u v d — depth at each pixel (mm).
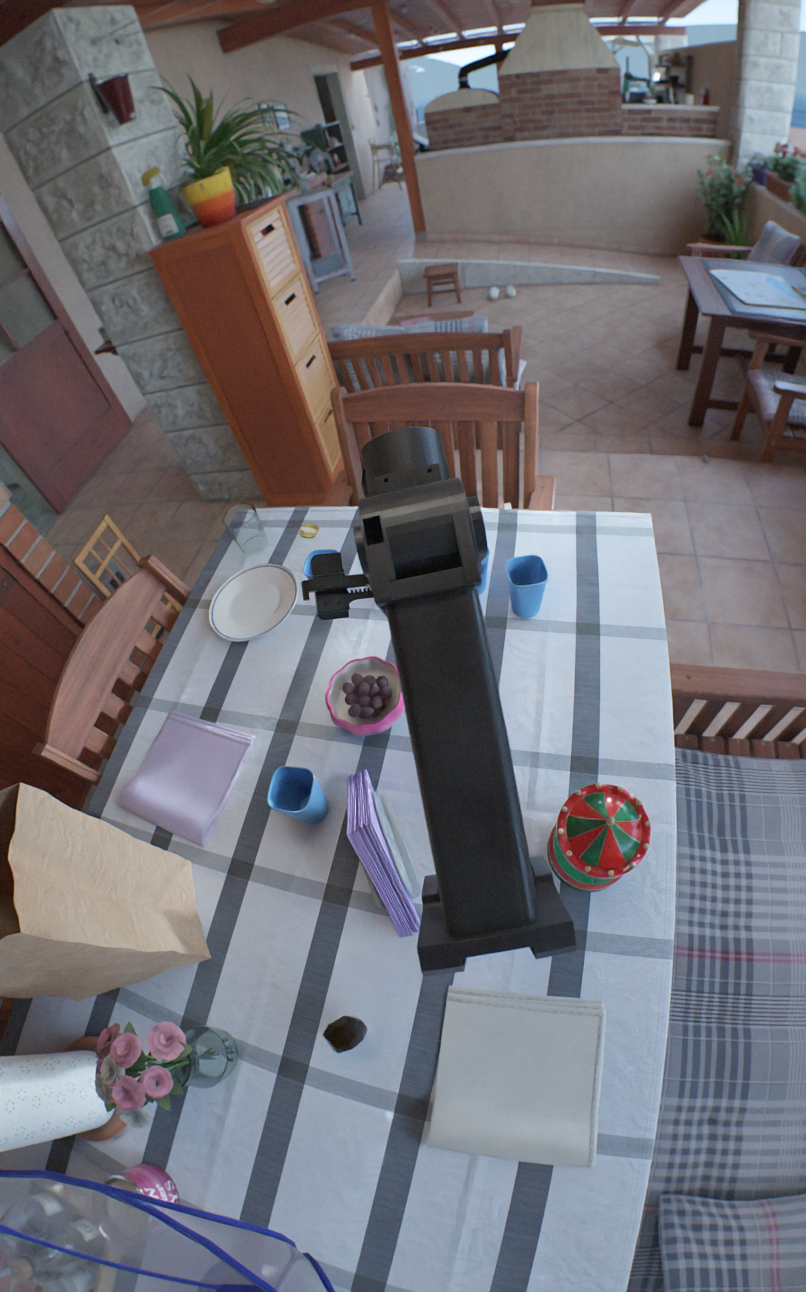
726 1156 546
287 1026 572
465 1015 544
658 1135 601
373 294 4005
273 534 1120
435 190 4376
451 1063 515
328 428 2171
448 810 257
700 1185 536
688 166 3546
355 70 5977
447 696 263
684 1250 432
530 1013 531
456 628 266
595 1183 402
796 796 850
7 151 1996
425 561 275
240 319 1652
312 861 698
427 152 4320
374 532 327
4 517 1293
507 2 4039
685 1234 454
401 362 2167
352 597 453
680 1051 669
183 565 2356
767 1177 504
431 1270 374
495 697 262
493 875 250
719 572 1732
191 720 877
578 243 4492
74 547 2692
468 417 1171
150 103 1273
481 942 242
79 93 1040
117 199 1350
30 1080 420
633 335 3376
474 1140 446
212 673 930
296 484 2315
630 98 5494
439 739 261
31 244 2365
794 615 1564
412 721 265
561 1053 496
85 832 515
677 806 912
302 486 2319
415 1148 464
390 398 1195
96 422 3124
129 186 1316
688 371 2990
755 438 2507
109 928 474
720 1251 413
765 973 693
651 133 3501
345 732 806
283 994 597
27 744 1444
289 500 2408
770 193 2926
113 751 873
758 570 1699
